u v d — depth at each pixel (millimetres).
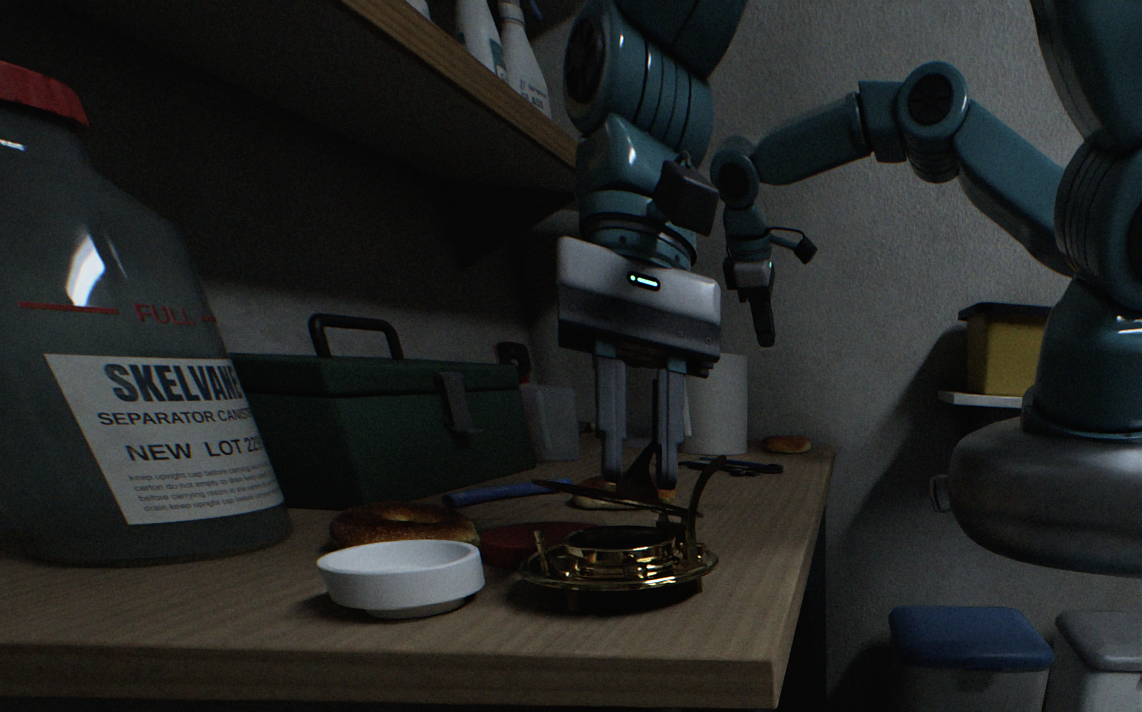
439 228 1031
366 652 350
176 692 353
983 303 1128
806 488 888
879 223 1268
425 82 646
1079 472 543
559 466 940
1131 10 386
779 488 875
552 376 1354
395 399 648
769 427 1427
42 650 338
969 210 1268
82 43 555
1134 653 1352
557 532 523
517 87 996
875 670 1720
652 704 376
